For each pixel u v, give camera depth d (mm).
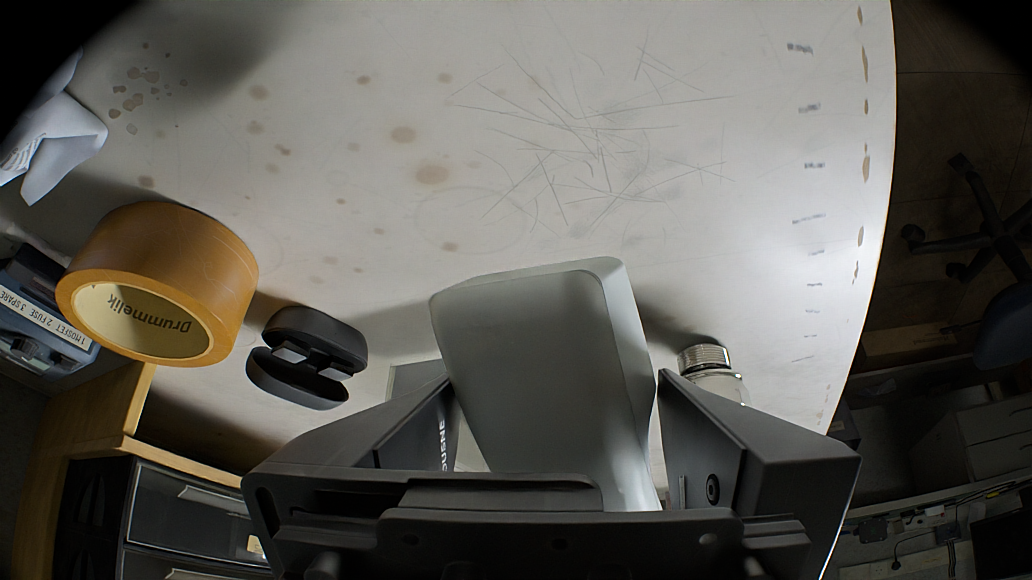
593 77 143
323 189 189
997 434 1134
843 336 309
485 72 141
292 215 202
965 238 999
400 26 120
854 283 252
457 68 138
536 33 126
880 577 1566
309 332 263
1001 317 778
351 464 84
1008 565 1181
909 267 1286
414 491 78
